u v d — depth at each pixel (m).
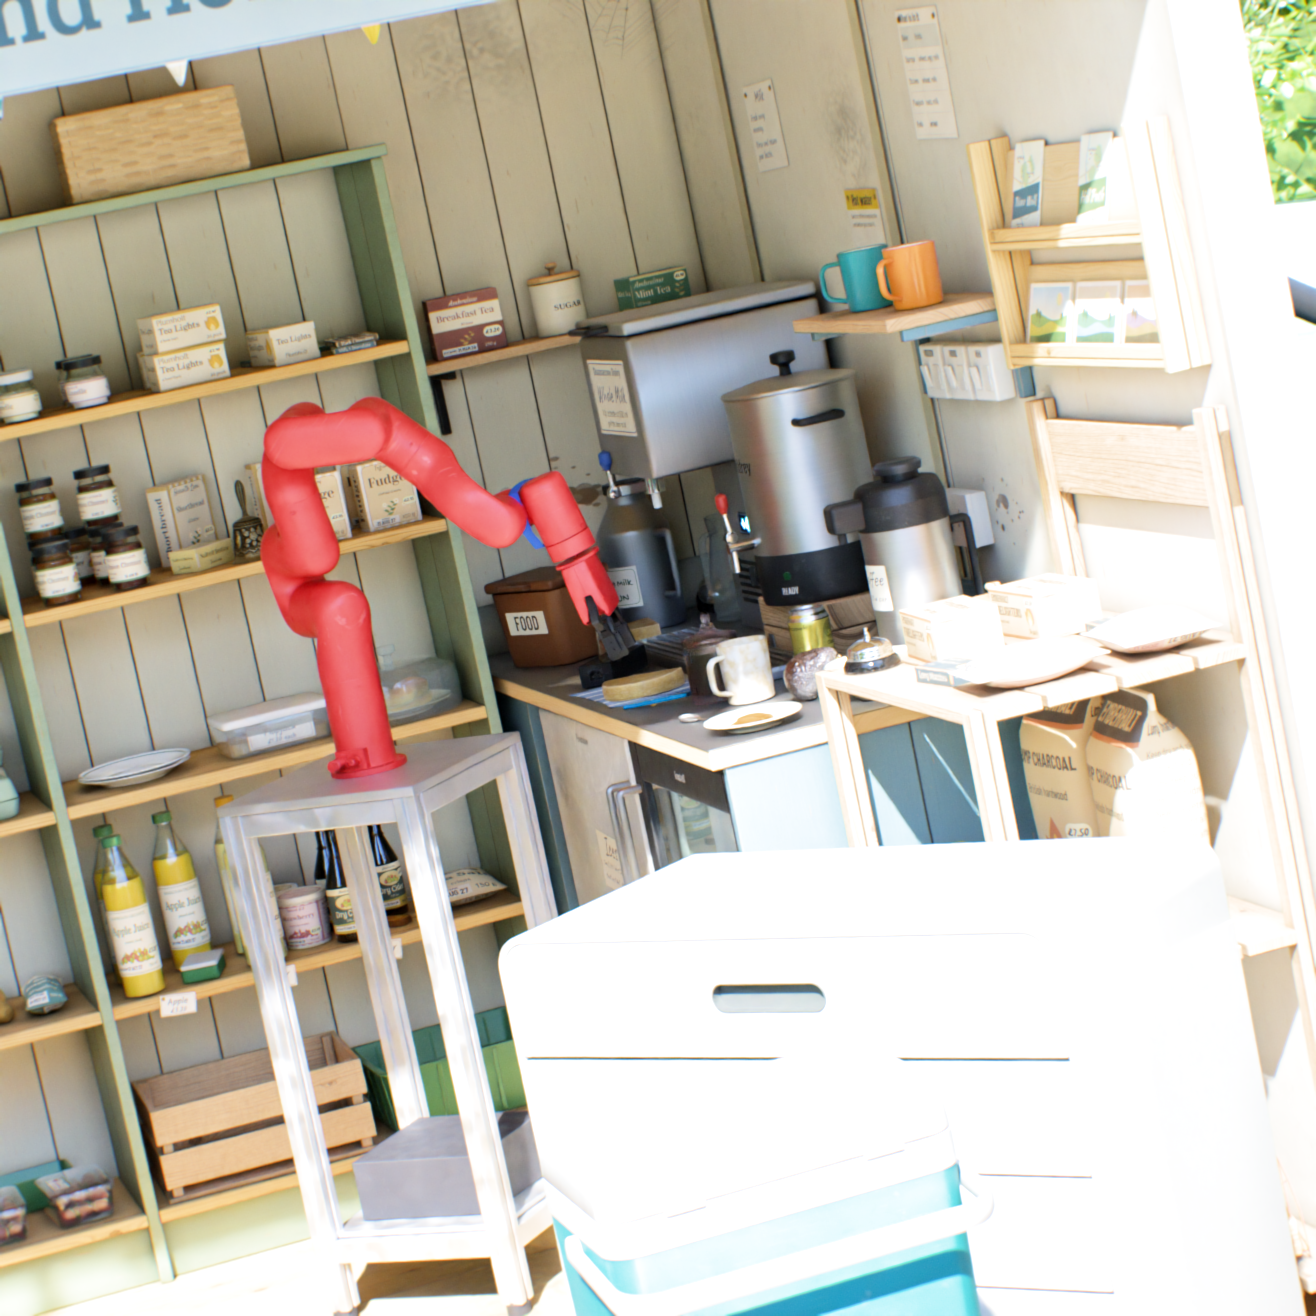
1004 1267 4.300
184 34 4.525
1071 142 5.305
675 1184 3.616
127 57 4.508
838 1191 3.662
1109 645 5.140
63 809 6.478
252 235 6.804
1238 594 5.042
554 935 4.604
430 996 7.017
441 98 6.886
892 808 5.631
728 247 6.889
